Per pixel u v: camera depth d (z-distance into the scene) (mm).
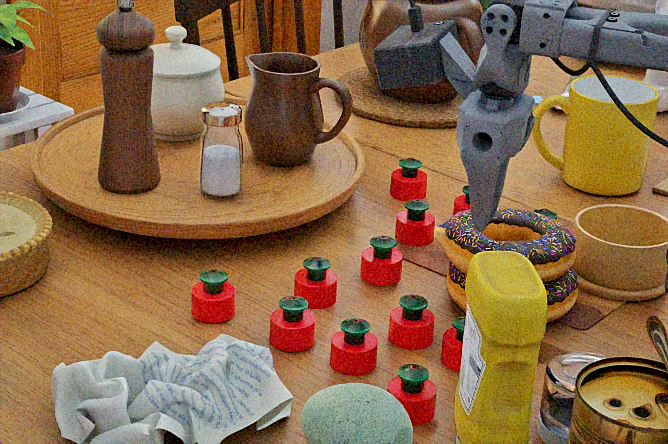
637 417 811
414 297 1004
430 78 970
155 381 883
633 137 1247
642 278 1074
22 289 1053
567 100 1268
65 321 1016
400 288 1089
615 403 823
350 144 1277
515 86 944
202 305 1018
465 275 1045
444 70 985
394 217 1212
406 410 907
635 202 1268
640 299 1083
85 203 1123
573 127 1266
